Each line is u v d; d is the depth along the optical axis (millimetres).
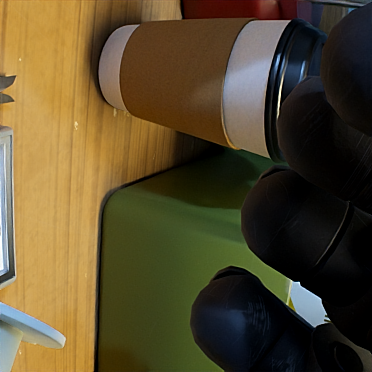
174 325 298
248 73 231
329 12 442
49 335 165
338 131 105
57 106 257
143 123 330
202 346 141
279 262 132
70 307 299
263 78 228
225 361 138
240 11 322
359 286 127
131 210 298
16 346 174
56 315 289
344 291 129
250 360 135
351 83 77
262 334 135
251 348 135
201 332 140
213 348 138
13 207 221
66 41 252
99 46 276
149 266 298
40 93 244
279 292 266
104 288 315
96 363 336
